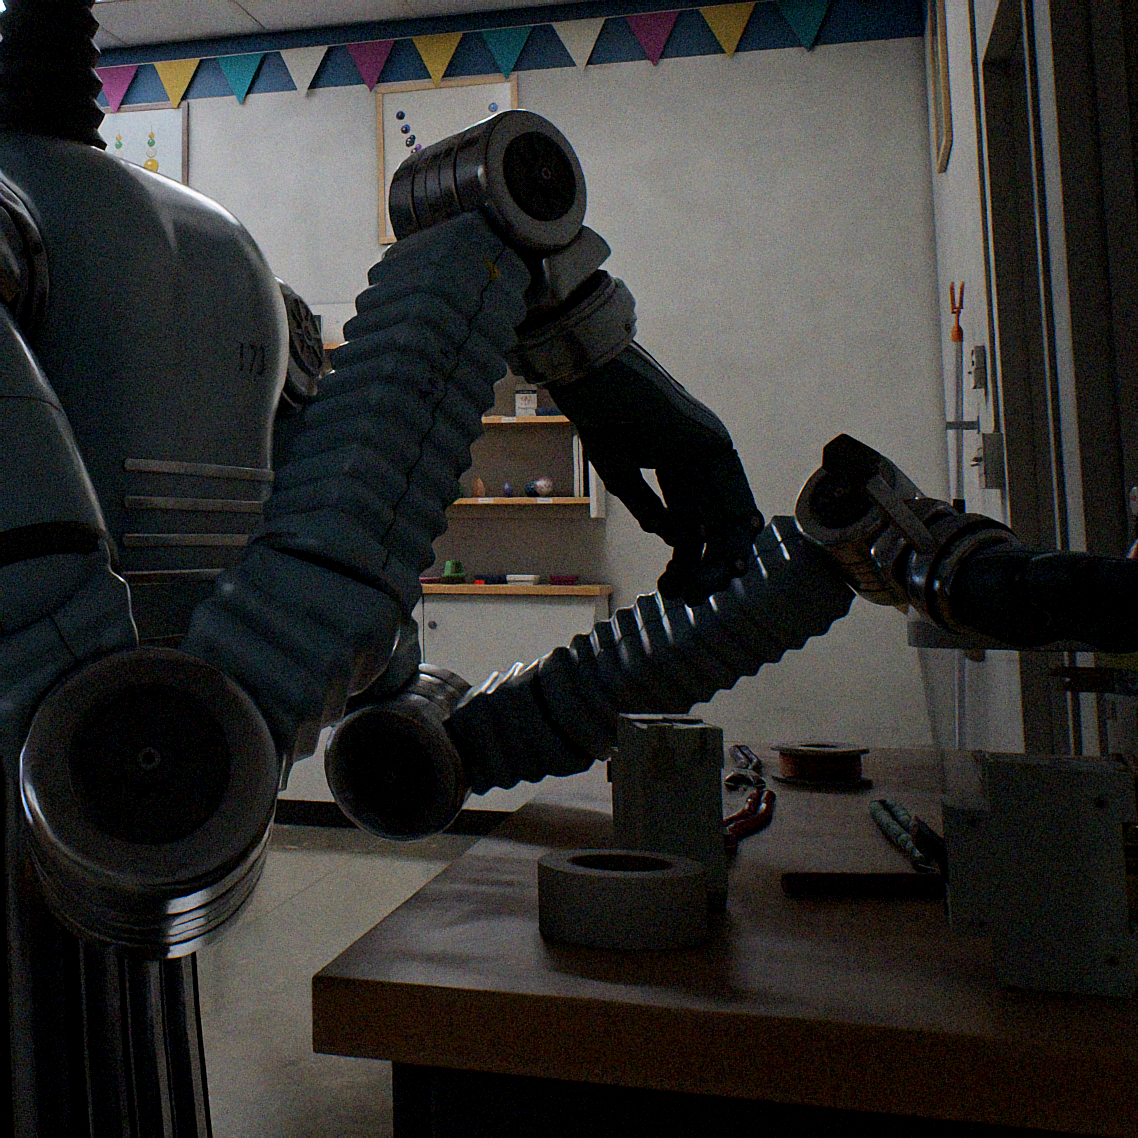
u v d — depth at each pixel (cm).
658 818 81.3
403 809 114.4
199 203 101.3
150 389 90.7
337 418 75.8
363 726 115.1
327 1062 360.9
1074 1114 59.1
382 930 76.2
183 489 93.3
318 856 594.9
